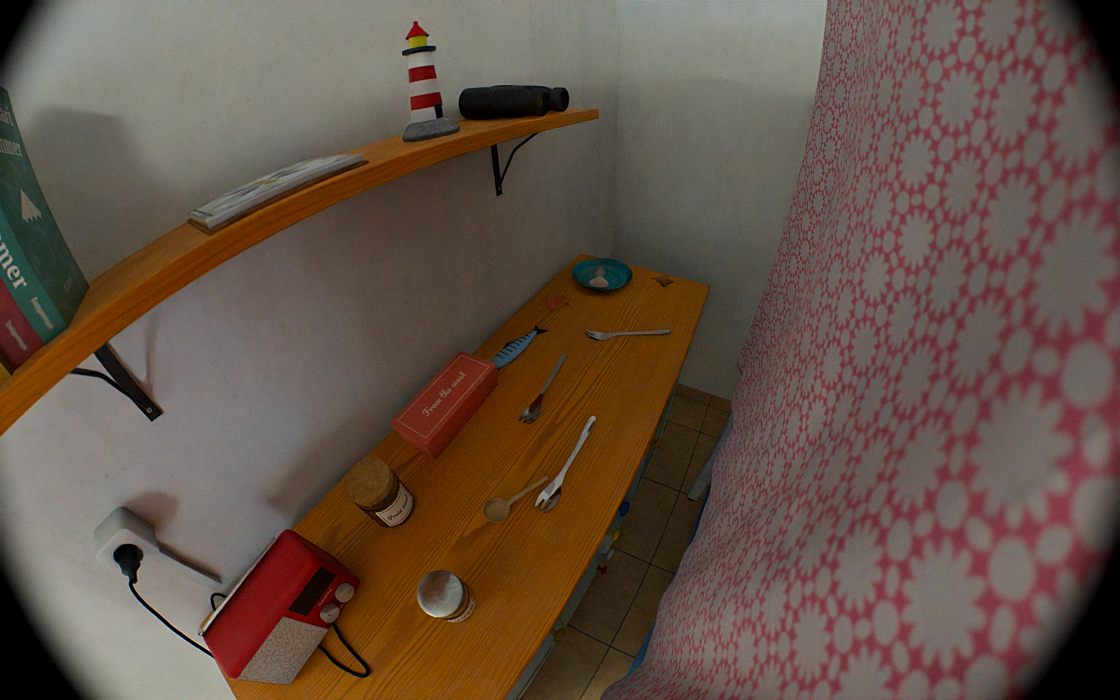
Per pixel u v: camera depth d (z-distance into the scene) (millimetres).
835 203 273
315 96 328
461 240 656
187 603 248
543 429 593
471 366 648
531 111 462
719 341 1396
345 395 504
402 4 366
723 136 964
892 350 127
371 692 248
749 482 313
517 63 618
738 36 759
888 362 128
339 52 327
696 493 1178
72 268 119
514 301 886
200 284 274
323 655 274
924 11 78
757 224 1059
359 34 338
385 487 400
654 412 608
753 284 1182
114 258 179
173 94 184
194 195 243
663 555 1066
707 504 520
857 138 204
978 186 69
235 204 189
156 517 230
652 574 1014
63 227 123
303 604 264
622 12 878
